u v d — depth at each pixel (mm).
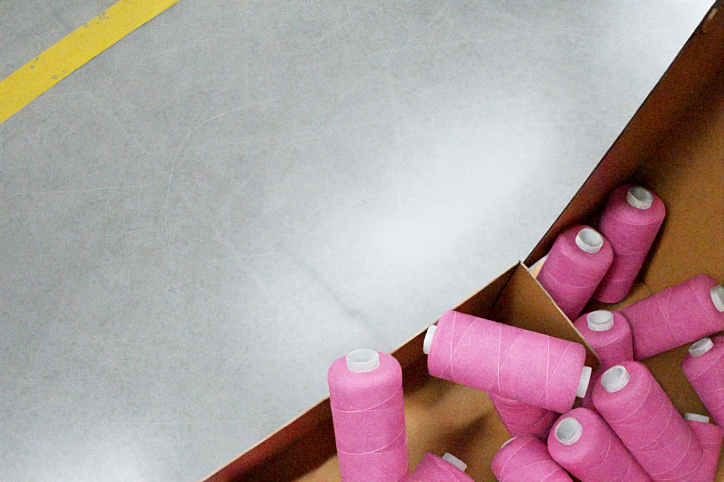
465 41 601
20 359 471
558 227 400
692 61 270
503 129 559
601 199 430
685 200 401
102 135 557
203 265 506
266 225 520
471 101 572
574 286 412
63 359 472
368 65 588
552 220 523
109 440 447
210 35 604
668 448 364
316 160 546
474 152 550
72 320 485
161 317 487
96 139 555
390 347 479
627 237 410
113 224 520
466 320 359
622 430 369
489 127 560
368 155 548
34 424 450
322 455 444
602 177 357
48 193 532
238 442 449
